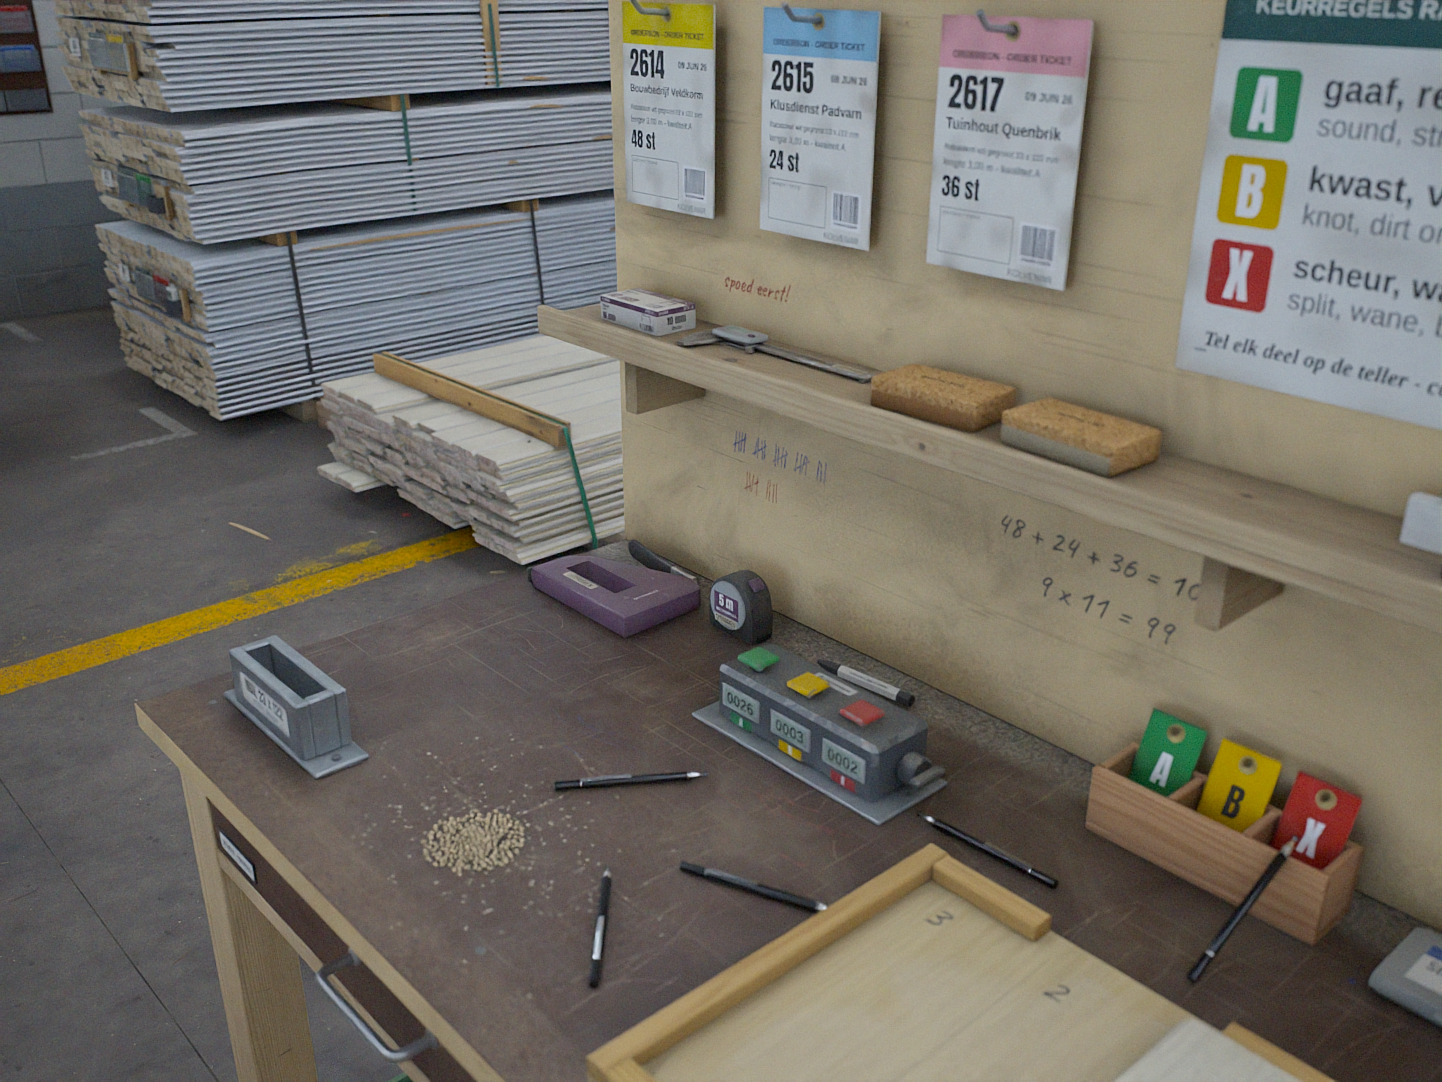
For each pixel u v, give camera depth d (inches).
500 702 53.91
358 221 206.37
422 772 49.29
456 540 157.56
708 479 62.52
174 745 51.02
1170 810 43.30
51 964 91.38
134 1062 83.33
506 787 48.41
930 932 40.58
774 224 53.32
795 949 38.95
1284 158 38.60
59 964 91.38
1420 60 35.27
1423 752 40.29
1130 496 39.52
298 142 185.35
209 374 187.06
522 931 41.29
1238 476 41.93
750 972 38.05
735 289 57.62
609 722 52.53
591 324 57.37
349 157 190.71
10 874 100.29
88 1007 87.66
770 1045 36.36
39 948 92.85
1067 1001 37.92
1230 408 41.97
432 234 203.35
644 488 66.53
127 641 134.26
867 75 47.88
